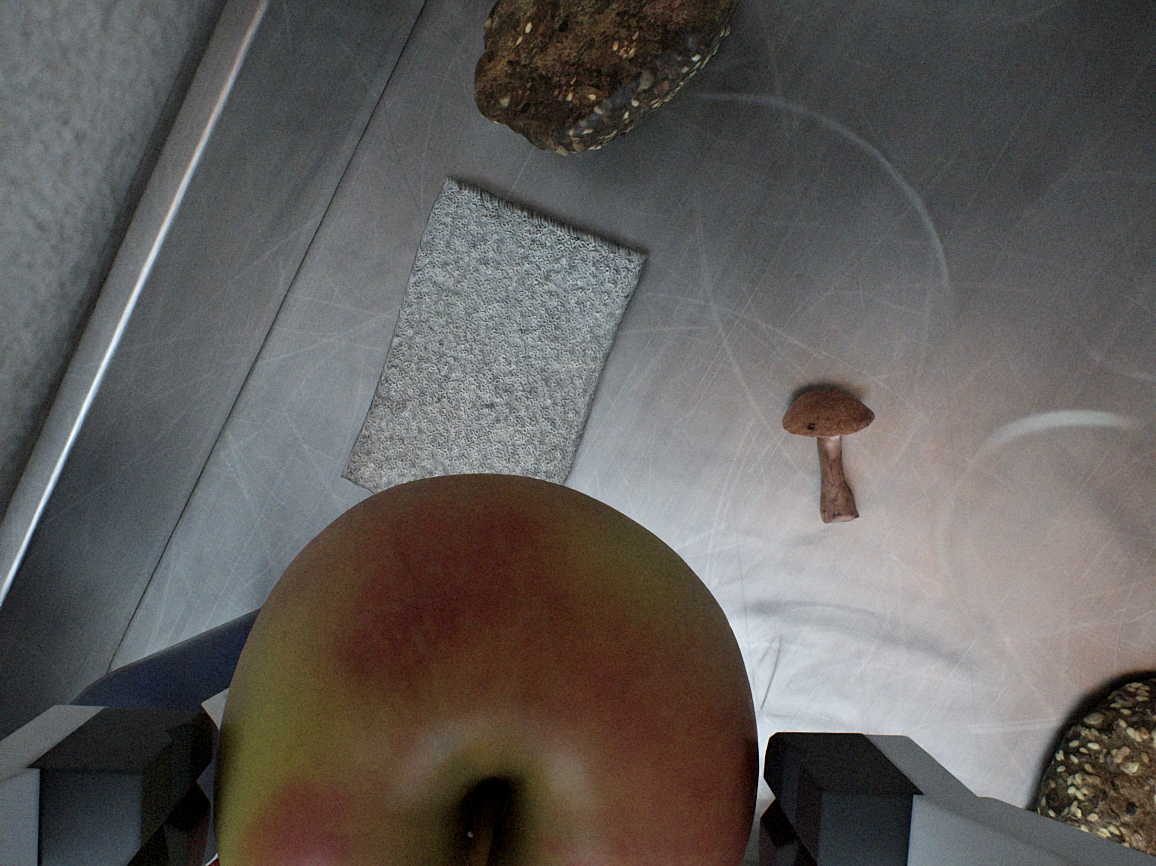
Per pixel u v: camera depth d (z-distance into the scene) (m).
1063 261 0.359
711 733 0.084
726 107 0.388
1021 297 0.364
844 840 0.078
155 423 0.409
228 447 0.463
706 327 0.397
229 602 0.470
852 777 0.081
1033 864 0.069
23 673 0.424
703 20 0.329
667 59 0.332
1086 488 0.363
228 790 0.082
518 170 0.413
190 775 0.085
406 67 0.424
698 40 0.331
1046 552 0.368
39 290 0.344
